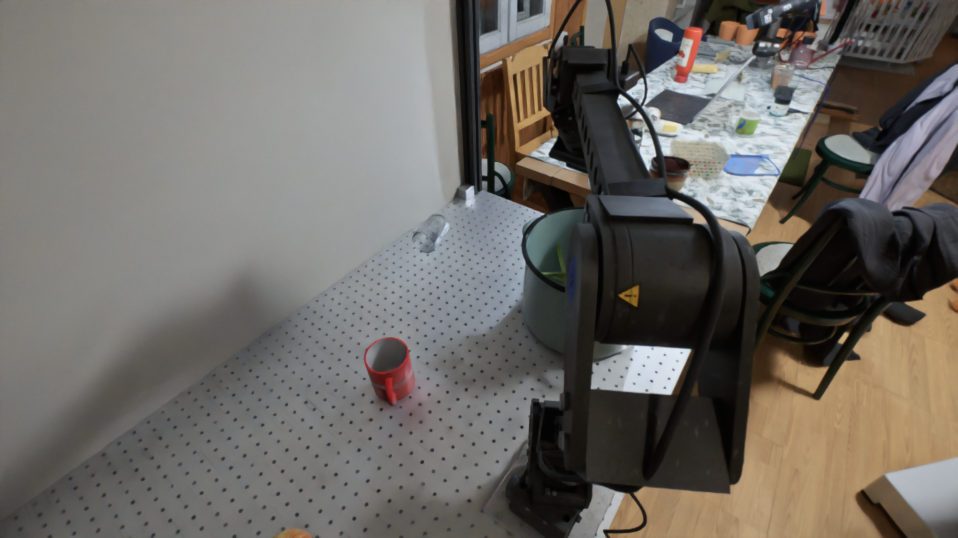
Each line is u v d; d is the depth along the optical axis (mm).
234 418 759
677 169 1396
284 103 742
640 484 199
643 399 212
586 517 610
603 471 202
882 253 1042
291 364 845
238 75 664
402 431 735
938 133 1801
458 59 1059
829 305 1350
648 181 270
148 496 660
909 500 1225
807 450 1478
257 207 779
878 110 3714
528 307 854
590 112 378
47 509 647
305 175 835
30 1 459
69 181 548
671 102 1932
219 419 758
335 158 877
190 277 729
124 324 671
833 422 1553
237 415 763
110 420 712
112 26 522
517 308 946
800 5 1871
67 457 678
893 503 1264
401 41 894
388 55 882
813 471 1424
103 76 534
